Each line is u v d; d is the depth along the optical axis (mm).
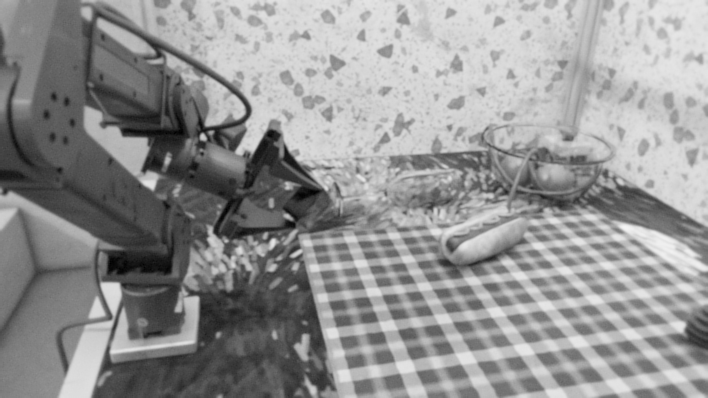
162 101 507
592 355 573
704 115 849
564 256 761
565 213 889
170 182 971
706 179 854
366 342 584
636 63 985
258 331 598
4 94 279
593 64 1103
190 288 671
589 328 615
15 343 1873
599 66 1085
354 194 942
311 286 679
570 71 1133
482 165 1086
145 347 547
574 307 651
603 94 1080
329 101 1047
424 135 1124
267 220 678
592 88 1112
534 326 615
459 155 1136
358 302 650
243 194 623
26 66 287
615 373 549
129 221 447
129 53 439
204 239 784
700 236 828
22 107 280
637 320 631
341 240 789
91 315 622
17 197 2133
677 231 841
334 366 549
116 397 506
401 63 1046
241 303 645
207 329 599
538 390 525
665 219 879
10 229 2054
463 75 1085
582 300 665
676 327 620
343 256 748
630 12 990
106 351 563
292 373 540
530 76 1119
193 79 973
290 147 1070
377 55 1029
